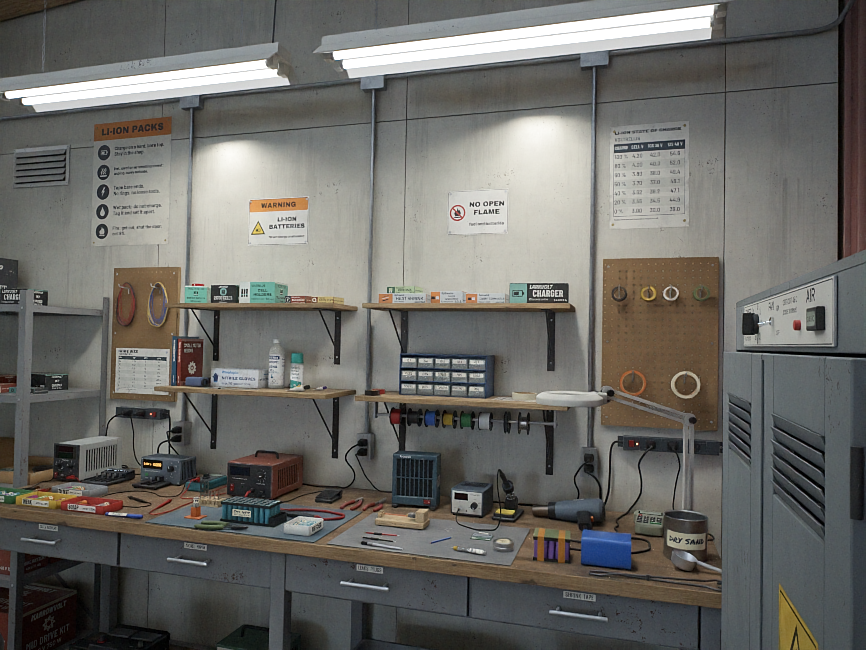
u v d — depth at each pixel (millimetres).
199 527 2079
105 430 3109
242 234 2921
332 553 1933
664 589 1662
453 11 2661
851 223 2153
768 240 2296
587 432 2436
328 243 2795
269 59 2158
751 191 2316
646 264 2390
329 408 2771
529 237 2543
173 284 2991
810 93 2271
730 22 2354
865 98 2033
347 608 2720
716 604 1626
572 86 2512
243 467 2496
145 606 3013
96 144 3172
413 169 2691
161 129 3063
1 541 2352
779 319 1043
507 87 2586
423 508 2403
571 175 2503
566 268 2498
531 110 2555
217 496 2525
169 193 3039
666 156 2401
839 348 760
